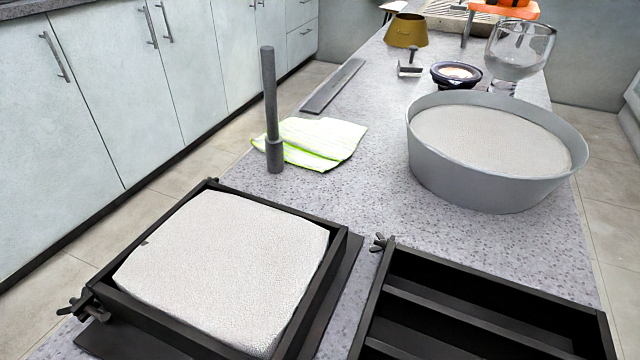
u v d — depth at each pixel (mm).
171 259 291
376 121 590
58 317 1171
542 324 289
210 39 1776
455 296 313
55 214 1265
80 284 1274
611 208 1674
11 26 992
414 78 746
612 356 237
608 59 2319
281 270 285
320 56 3177
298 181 455
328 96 651
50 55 1106
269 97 399
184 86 1695
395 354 234
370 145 529
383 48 903
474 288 297
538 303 277
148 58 1456
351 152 505
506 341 248
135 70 1413
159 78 1539
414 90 696
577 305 267
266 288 271
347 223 397
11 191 1108
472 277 290
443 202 429
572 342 283
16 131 1076
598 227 1570
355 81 725
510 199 387
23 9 991
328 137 521
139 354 268
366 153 512
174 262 289
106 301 274
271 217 335
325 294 311
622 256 1438
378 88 699
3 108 1028
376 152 514
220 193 361
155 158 1647
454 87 649
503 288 283
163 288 269
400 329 289
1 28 972
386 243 328
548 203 432
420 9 1099
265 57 369
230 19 1879
